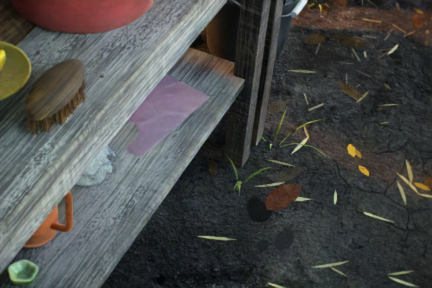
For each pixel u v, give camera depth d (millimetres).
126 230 1659
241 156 2153
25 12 1362
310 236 2042
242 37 1929
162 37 1378
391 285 1956
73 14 1325
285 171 2184
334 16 2673
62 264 1590
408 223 2093
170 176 1768
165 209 2068
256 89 2047
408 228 2082
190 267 1952
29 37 1354
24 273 1558
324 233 2052
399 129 2330
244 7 1877
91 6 1313
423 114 2381
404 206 2132
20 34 1358
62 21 1341
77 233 1644
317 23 2640
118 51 1345
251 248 2004
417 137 2313
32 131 1197
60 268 1583
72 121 1228
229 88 1973
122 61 1329
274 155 2224
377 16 2693
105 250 1621
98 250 1620
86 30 1359
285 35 2447
